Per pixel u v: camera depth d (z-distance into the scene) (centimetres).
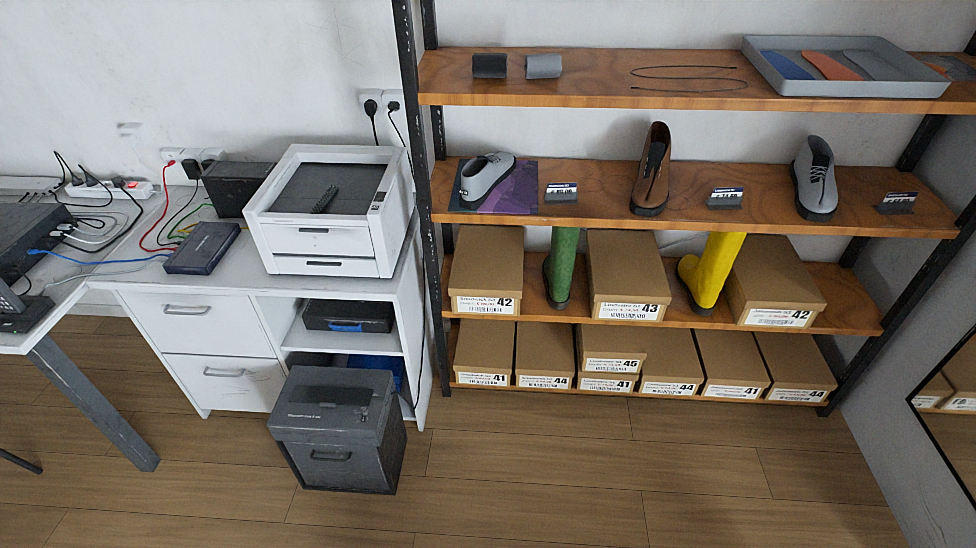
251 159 177.2
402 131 165.8
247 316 154.2
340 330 168.6
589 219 140.6
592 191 150.8
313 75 155.3
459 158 166.6
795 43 136.2
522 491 174.4
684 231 184.3
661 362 187.4
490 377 191.3
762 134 157.6
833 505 169.5
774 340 194.5
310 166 157.1
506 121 160.8
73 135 175.9
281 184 146.8
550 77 125.4
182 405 202.1
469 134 164.8
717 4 134.4
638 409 198.0
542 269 182.9
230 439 190.7
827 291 174.6
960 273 142.5
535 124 160.8
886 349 169.9
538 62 121.9
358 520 167.9
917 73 120.2
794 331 164.3
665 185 142.8
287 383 158.6
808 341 193.9
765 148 160.6
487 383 194.0
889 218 138.7
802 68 127.4
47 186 181.6
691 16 136.8
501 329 200.6
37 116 171.9
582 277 181.6
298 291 143.7
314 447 156.5
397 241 150.5
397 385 194.8
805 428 190.9
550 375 187.0
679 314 167.5
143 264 153.1
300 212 138.5
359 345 164.8
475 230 183.2
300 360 180.8
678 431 190.7
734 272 164.9
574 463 181.7
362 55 150.2
